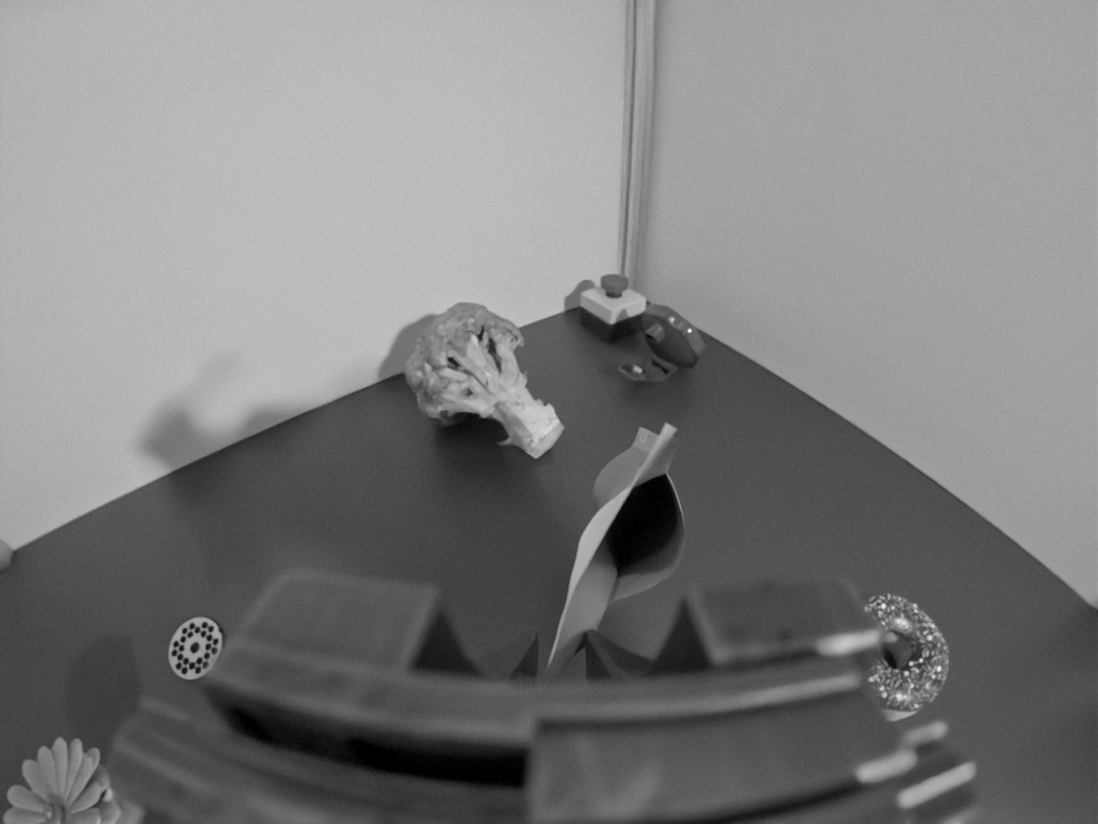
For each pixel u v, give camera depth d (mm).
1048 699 194
